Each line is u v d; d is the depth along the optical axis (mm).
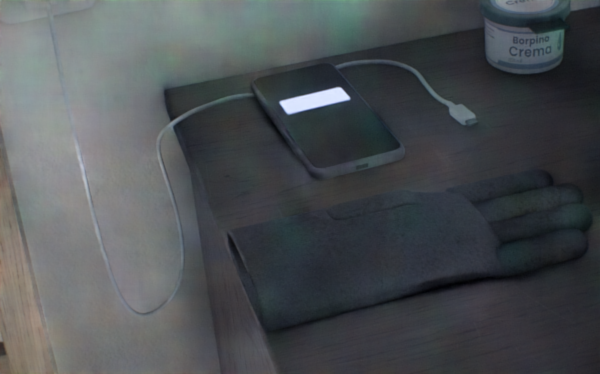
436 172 806
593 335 646
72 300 1046
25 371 924
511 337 651
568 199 743
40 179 976
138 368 1105
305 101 884
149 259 1046
